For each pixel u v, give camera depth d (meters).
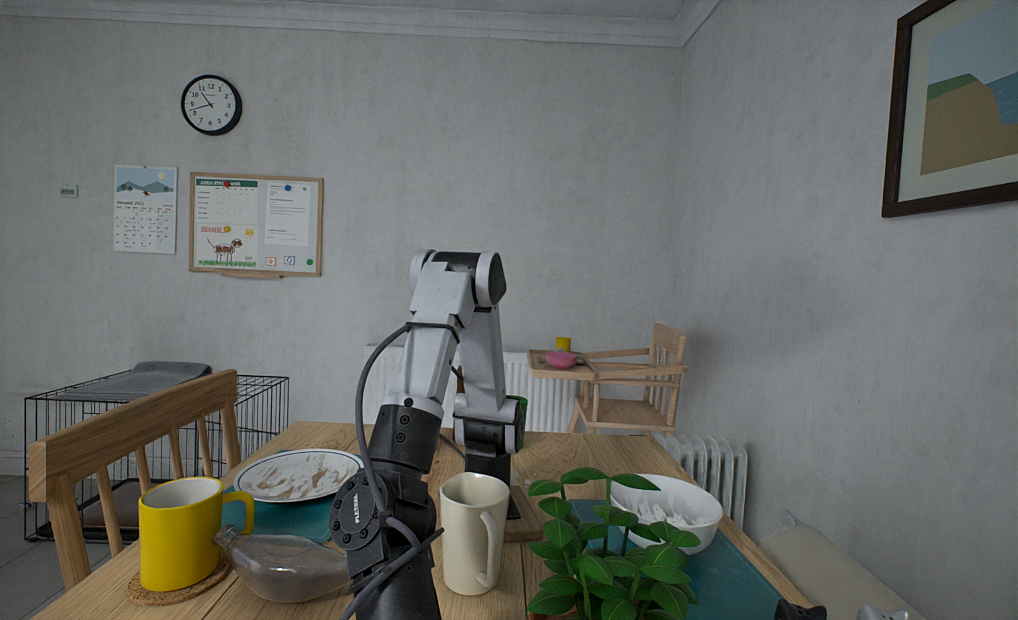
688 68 2.164
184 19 2.218
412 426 0.397
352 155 2.264
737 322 1.624
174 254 2.284
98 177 2.267
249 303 2.296
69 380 2.311
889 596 0.867
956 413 0.846
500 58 2.245
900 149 0.974
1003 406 0.769
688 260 2.065
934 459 0.883
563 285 2.294
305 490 0.744
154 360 2.308
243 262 2.274
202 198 2.260
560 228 2.282
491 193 2.274
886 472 0.989
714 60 1.897
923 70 0.933
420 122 2.258
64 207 2.273
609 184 2.273
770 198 1.459
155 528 0.504
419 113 2.256
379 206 2.275
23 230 2.278
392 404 0.407
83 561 0.583
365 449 0.353
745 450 1.445
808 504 1.224
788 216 1.364
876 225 1.044
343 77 2.247
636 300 2.298
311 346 2.306
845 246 1.135
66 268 2.286
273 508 0.696
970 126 0.834
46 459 0.550
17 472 2.315
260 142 2.261
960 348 0.844
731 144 1.724
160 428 0.764
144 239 2.268
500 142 2.263
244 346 2.305
